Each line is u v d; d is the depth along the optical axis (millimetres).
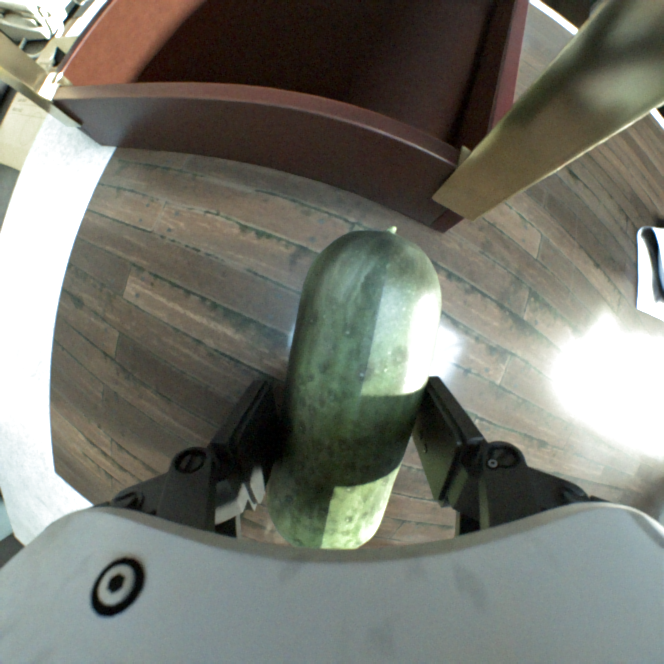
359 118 58
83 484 121
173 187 104
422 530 130
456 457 55
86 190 100
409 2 81
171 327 112
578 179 109
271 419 87
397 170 77
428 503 127
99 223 103
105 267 107
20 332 107
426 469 74
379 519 80
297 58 88
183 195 105
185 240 108
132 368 113
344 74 91
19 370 110
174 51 82
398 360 66
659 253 102
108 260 106
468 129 84
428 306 67
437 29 85
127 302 110
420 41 87
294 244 110
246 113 63
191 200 106
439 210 92
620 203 111
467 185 64
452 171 63
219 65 86
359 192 105
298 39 86
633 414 132
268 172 106
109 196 101
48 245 102
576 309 118
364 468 68
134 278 109
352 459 67
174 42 80
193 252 109
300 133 71
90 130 76
